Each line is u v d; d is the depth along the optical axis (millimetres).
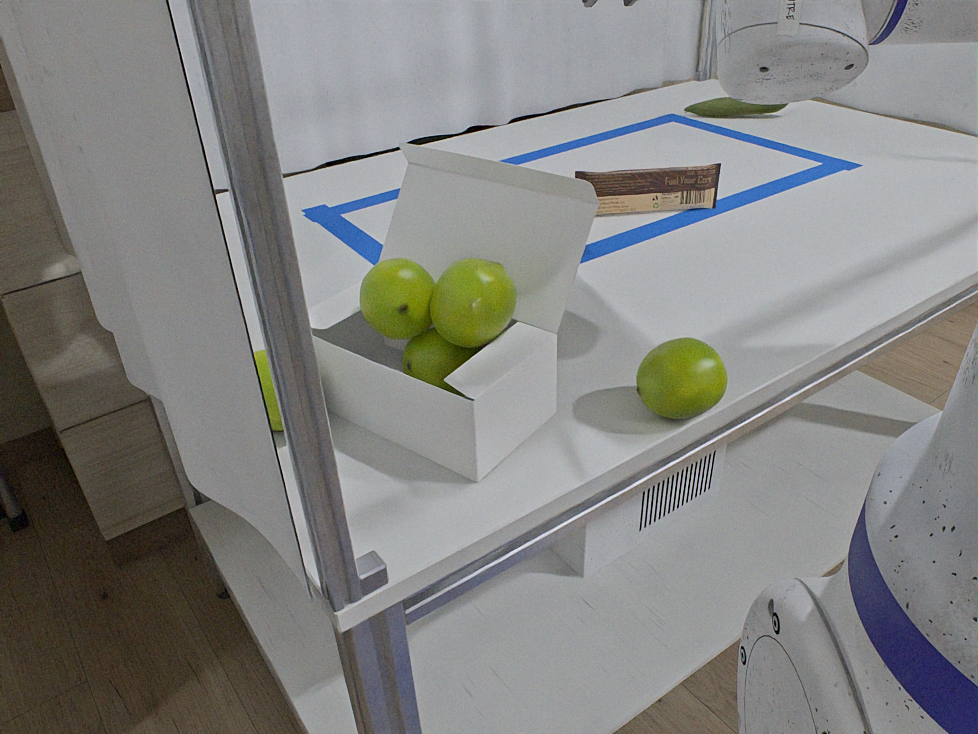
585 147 1248
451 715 950
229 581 1146
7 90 1001
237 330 397
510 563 583
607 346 734
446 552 521
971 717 232
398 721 604
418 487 577
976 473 228
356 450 617
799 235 929
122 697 1249
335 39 1160
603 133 1308
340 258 926
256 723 1202
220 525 1246
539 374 602
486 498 564
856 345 742
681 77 1602
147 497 1411
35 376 1200
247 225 341
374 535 537
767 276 842
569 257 606
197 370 479
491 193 650
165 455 1397
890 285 814
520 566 1148
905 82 1301
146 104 359
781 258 878
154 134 367
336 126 1221
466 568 568
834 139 1236
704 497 1229
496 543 545
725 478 1292
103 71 375
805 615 315
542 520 566
